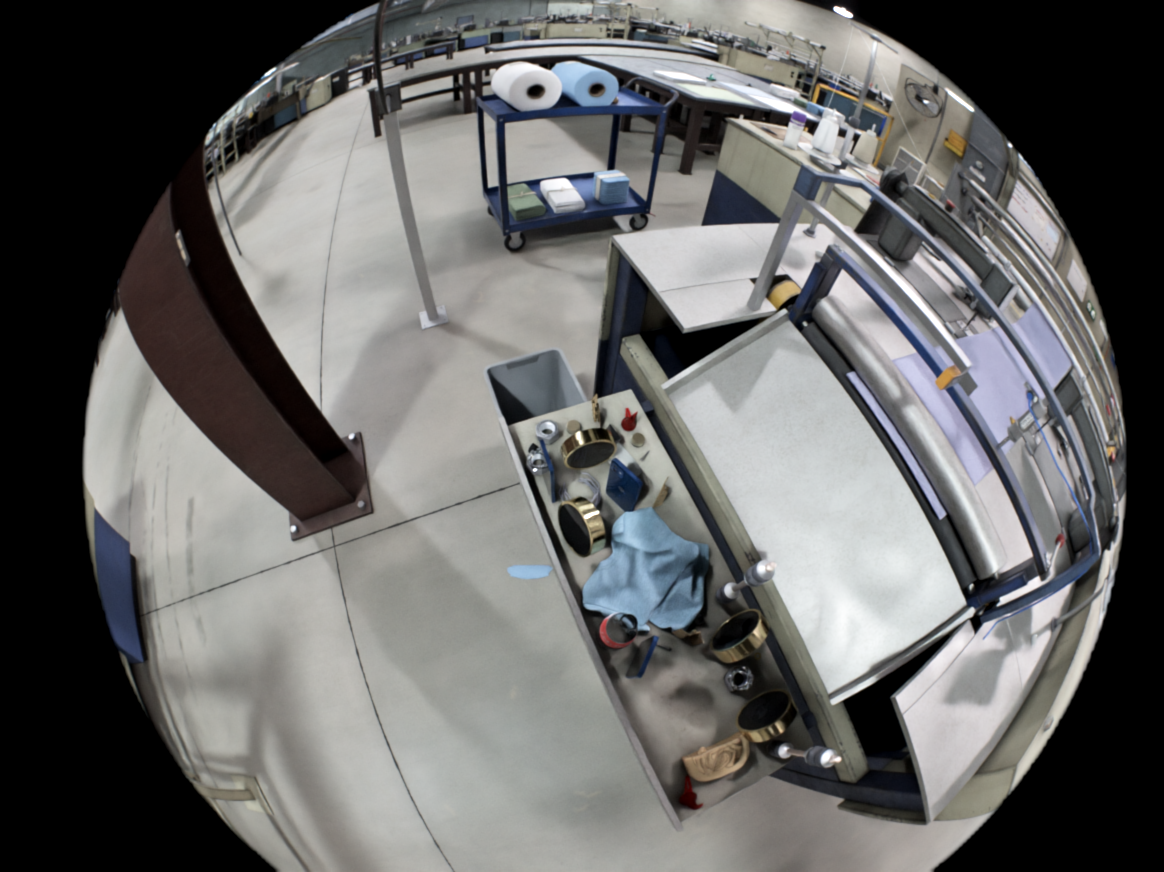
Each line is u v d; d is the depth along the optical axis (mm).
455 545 1418
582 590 798
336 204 2521
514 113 1433
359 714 1102
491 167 2779
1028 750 247
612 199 2204
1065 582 309
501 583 1373
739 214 1827
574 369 1813
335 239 2257
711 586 820
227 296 749
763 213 1678
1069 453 746
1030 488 652
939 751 399
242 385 784
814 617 664
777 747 612
